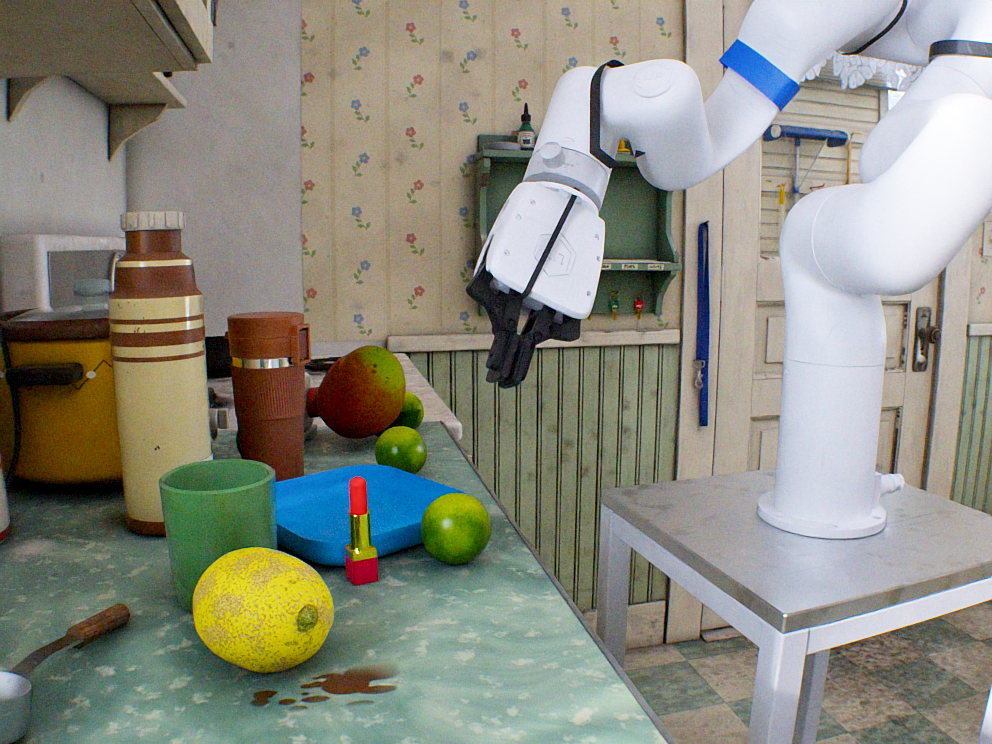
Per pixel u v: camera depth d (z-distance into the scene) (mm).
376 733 378
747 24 682
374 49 1771
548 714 397
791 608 523
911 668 1961
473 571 587
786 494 690
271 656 403
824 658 920
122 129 1527
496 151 1759
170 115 1689
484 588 556
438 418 1139
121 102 1495
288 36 1722
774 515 688
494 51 1836
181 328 624
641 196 1967
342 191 1807
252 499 497
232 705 397
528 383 1977
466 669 444
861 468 656
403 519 695
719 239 2027
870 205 560
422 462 816
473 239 1897
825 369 648
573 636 484
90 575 554
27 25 688
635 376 2042
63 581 540
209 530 484
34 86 985
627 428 2060
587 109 671
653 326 2041
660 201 1963
